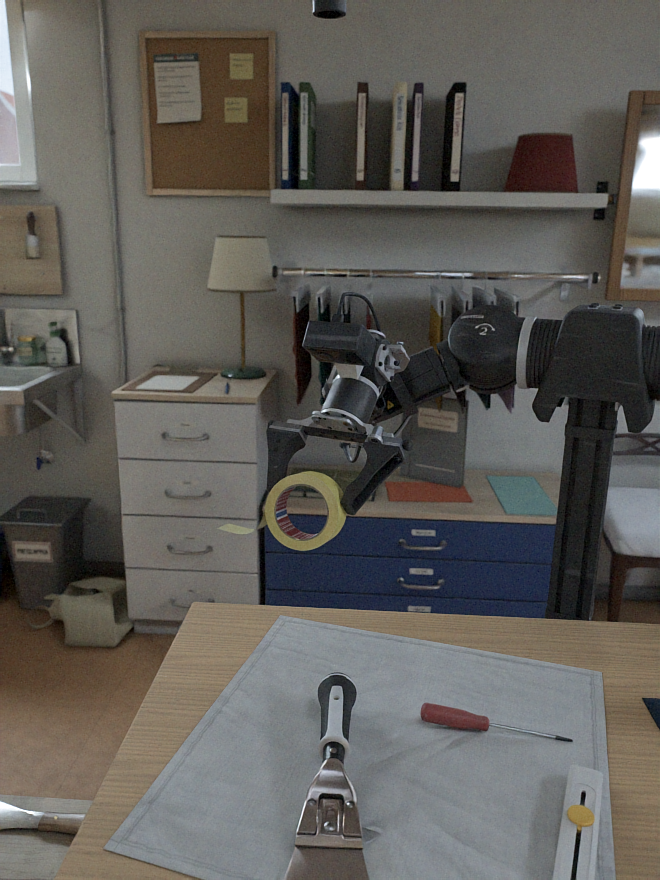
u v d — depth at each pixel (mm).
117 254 2544
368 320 2105
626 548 2190
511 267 2484
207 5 2329
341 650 784
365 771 609
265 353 2623
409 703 698
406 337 2573
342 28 2321
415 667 755
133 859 522
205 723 665
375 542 2296
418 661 766
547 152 2171
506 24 2286
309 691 713
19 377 2614
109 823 553
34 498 2734
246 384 2366
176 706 689
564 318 956
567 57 2299
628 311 948
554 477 2602
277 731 656
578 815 545
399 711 686
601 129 2349
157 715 676
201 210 2503
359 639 805
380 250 2498
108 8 2351
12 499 2849
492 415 2628
